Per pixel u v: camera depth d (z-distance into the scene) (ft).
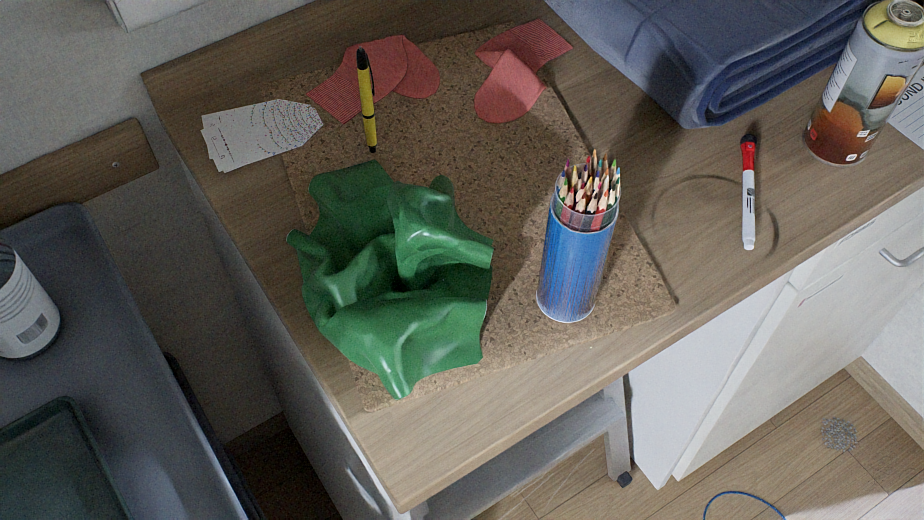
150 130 3.094
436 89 3.041
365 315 2.356
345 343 2.373
